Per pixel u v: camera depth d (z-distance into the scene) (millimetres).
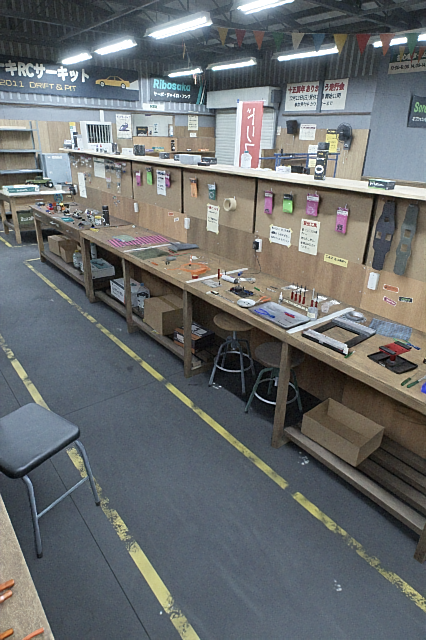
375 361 1843
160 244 3670
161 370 3161
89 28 6718
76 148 5024
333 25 7393
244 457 2335
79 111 8684
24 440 1772
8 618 847
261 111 4946
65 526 1901
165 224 3938
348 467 2150
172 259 3243
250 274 2955
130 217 4479
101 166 4746
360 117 7616
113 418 2620
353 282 2422
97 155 4764
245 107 5135
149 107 9563
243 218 3046
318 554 1806
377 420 2523
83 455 1856
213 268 3063
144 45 9034
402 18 6201
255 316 2278
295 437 2353
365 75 7356
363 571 1741
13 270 5268
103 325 3859
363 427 2354
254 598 1628
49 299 4410
